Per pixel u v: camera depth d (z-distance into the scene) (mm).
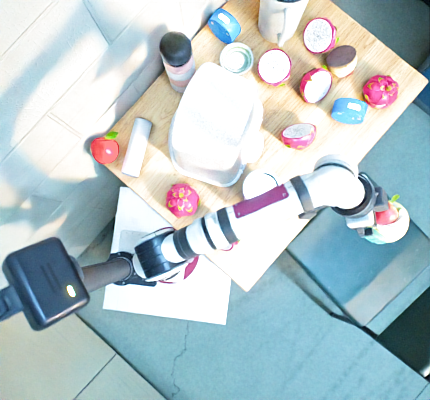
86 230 1619
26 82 697
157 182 1077
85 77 834
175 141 890
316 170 515
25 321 1349
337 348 1749
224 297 1160
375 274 1302
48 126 852
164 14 913
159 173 1079
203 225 533
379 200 590
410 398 1725
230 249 1013
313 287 1773
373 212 611
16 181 906
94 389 1315
